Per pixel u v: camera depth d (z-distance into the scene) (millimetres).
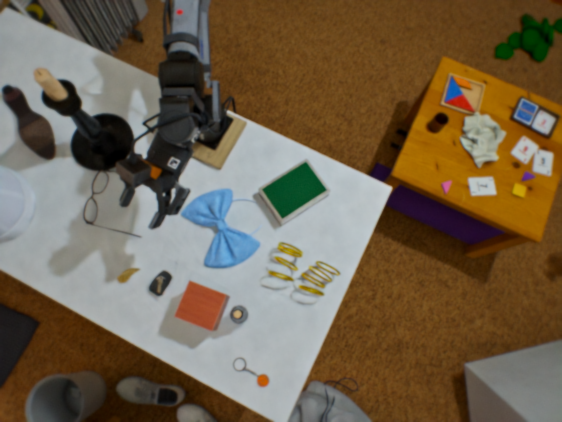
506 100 1477
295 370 890
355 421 1471
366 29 2083
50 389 1481
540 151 1424
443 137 1432
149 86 1072
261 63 2018
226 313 920
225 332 909
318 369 1640
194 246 960
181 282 937
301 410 1520
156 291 916
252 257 955
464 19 2112
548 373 1380
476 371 1465
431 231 1803
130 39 2042
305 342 906
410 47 2059
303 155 1027
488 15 2122
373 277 1744
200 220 959
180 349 897
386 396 1617
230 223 976
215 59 2019
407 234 1797
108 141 1000
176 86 673
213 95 870
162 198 726
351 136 1920
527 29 2028
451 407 1610
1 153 1014
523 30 2059
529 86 2011
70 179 999
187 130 636
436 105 1465
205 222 957
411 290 1732
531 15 2128
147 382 1595
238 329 911
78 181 998
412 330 1687
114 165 1000
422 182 1385
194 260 951
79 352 1641
